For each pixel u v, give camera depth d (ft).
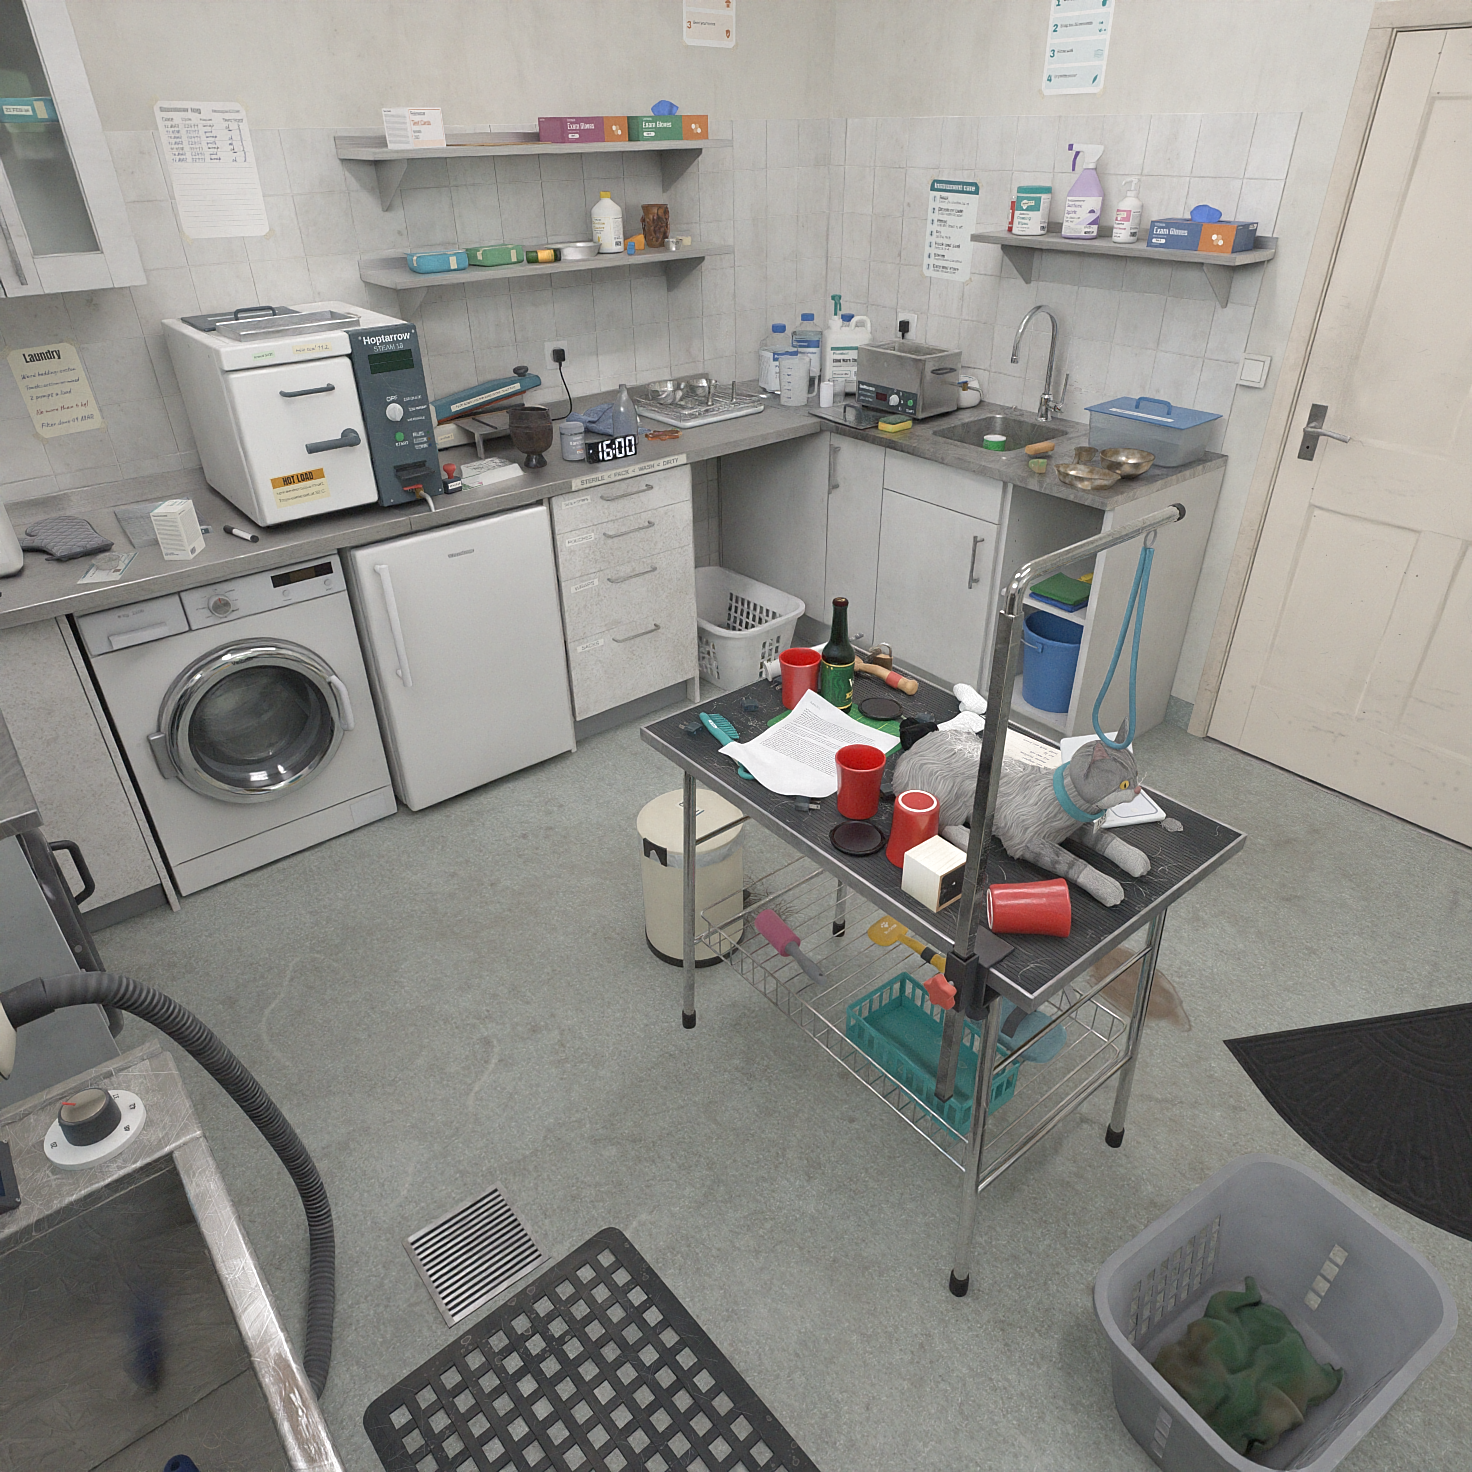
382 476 8.393
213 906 8.765
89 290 8.154
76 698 7.547
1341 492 9.013
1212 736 10.830
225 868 8.942
